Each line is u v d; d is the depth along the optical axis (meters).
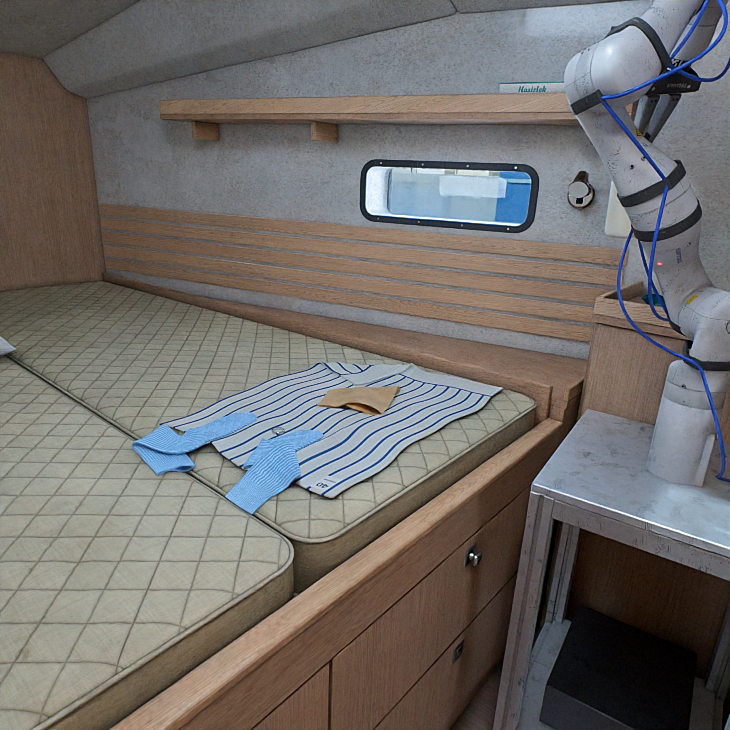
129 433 1.047
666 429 0.946
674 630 1.298
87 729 0.536
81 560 0.691
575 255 1.537
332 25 1.602
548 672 1.245
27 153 2.058
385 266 1.797
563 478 0.952
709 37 0.895
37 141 2.073
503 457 1.119
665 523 0.837
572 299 1.572
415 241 1.729
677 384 0.919
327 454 0.961
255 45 1.726
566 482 0.939
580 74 0.758
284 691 0.700
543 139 1.498
